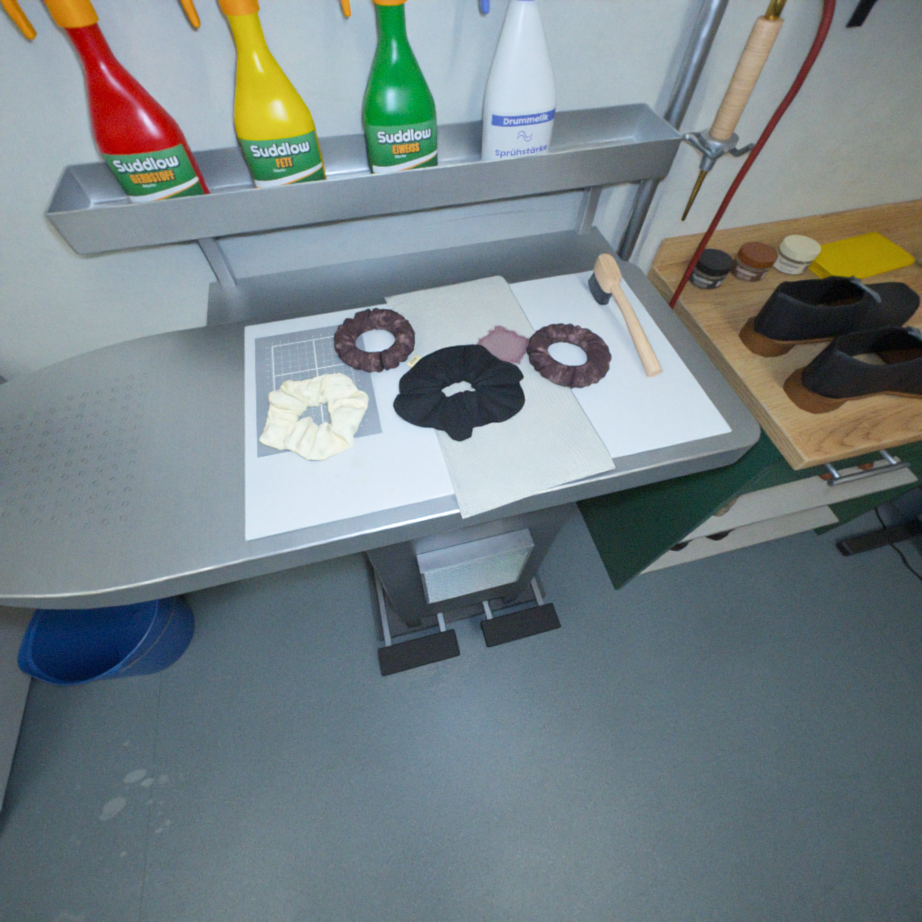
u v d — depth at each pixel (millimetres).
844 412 643
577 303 580
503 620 1118
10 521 418
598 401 493
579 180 539
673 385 506
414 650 1079
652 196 666
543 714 1132
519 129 498
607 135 600
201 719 1122
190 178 465
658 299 591
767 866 980
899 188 829
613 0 494
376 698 1149
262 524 413
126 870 971
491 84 473
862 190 811
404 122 465
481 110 552
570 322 561
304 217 496
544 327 521
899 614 1267
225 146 518
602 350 506
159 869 972
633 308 575
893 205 846
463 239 694
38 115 457
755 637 1233
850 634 1238
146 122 418
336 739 1101
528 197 663
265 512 419
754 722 1125
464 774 1065
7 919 930
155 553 402
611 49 532
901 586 1310
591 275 584
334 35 461
